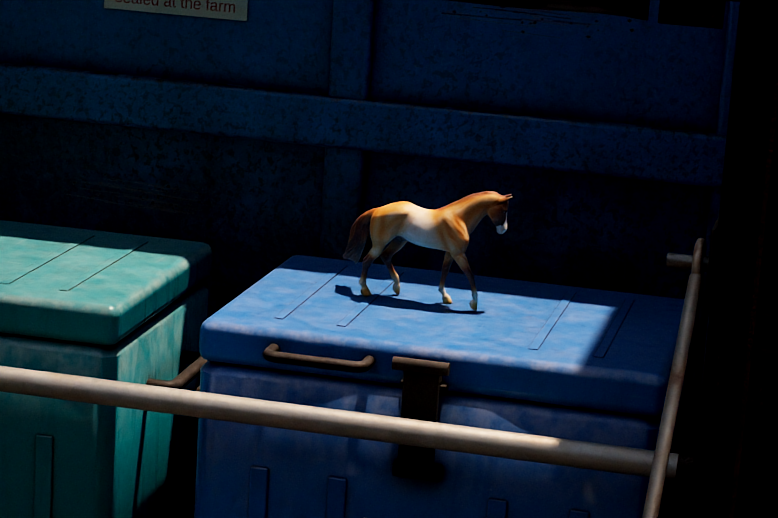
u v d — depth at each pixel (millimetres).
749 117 2227
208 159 3154
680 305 2847
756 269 2258
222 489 2651
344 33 3050
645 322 2744
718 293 2272
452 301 2786
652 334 2686
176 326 2900
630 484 2531
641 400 2507
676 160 2974
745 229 2252
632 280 3049
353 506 2616
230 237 3172
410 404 2545
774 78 2213
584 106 3013
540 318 2728
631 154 2987
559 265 3068
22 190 3231
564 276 3070
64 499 2712
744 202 2246
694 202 3006
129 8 3131
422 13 3037
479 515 2582
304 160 3121
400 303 2758
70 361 2671
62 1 3154
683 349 2198
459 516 2588
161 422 2880
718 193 2978
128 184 3191
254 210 3155
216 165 3153
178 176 3170
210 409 2551
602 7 2305
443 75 3049
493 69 3031
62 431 2693
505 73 3028
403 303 2759
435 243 2733
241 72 3115
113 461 2705
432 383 2533
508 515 2574
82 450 2693
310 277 2866
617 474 2532
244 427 2627
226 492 2650
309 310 2691
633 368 2522
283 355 2554
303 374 2611
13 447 2712
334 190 3102
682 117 2985
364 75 3057
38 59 3182
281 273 2877
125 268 2847
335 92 3071
